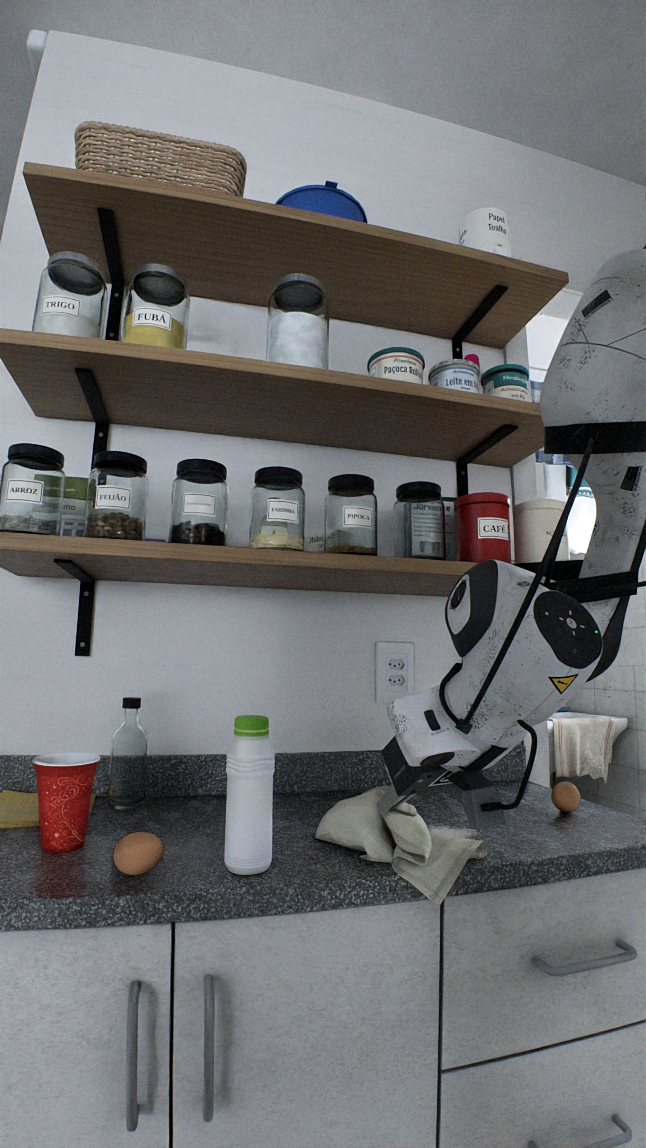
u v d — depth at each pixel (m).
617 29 1.059
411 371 0.973
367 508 0.845
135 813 0.793
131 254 0.946
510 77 1.190
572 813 0.814
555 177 1.380
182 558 0.740
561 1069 0.597
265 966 0.537
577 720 2.584
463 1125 0.559
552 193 1.367
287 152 1.178
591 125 1.298
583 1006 0.616
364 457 1.107
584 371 0.460
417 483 0.881
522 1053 0.592
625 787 2.676
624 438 0.464
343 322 1.143
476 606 0.493
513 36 1.095
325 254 0.948
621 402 0.454
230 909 0.527
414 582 0.914
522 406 0.921
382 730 1.030
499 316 1.112
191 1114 0.496
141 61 1.123
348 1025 0.547
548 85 1.202
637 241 1.422
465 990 0.584
